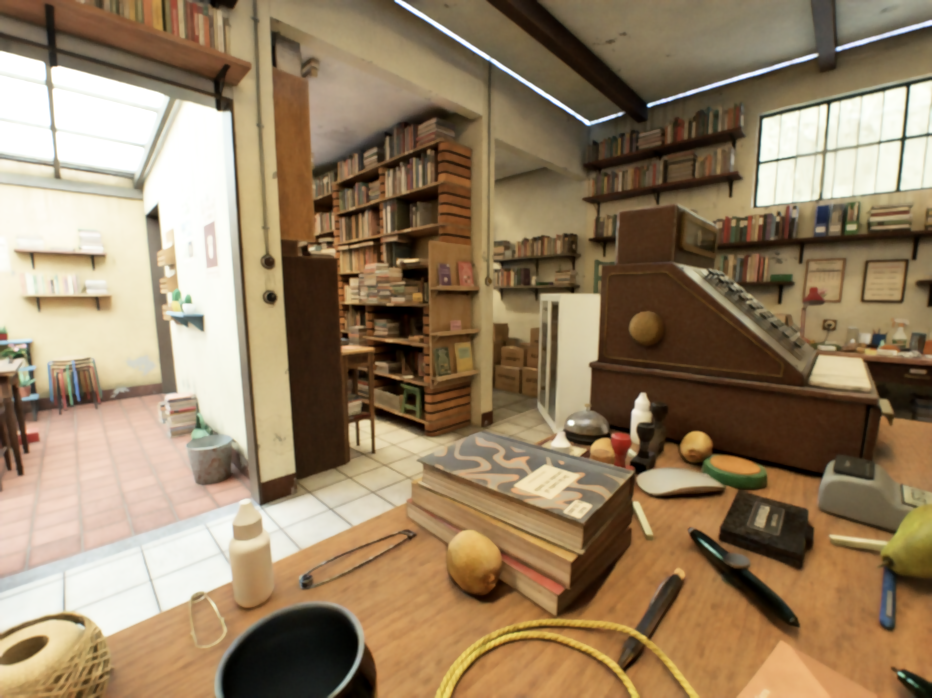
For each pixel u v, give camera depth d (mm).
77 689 220
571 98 3943
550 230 5035
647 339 696
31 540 1908
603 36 2969
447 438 3393
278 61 2288
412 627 312
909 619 307
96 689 254
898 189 2918
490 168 3413
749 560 353
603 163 4300
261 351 2219
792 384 570
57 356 4222
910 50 2744
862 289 3074
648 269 697
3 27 1405
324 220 4751
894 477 558
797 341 652
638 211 734
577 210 4748
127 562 1769
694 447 603
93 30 1514
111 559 1787
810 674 264
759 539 395
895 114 4051
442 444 3255
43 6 1367
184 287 3437
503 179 5465
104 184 4355
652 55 3198
